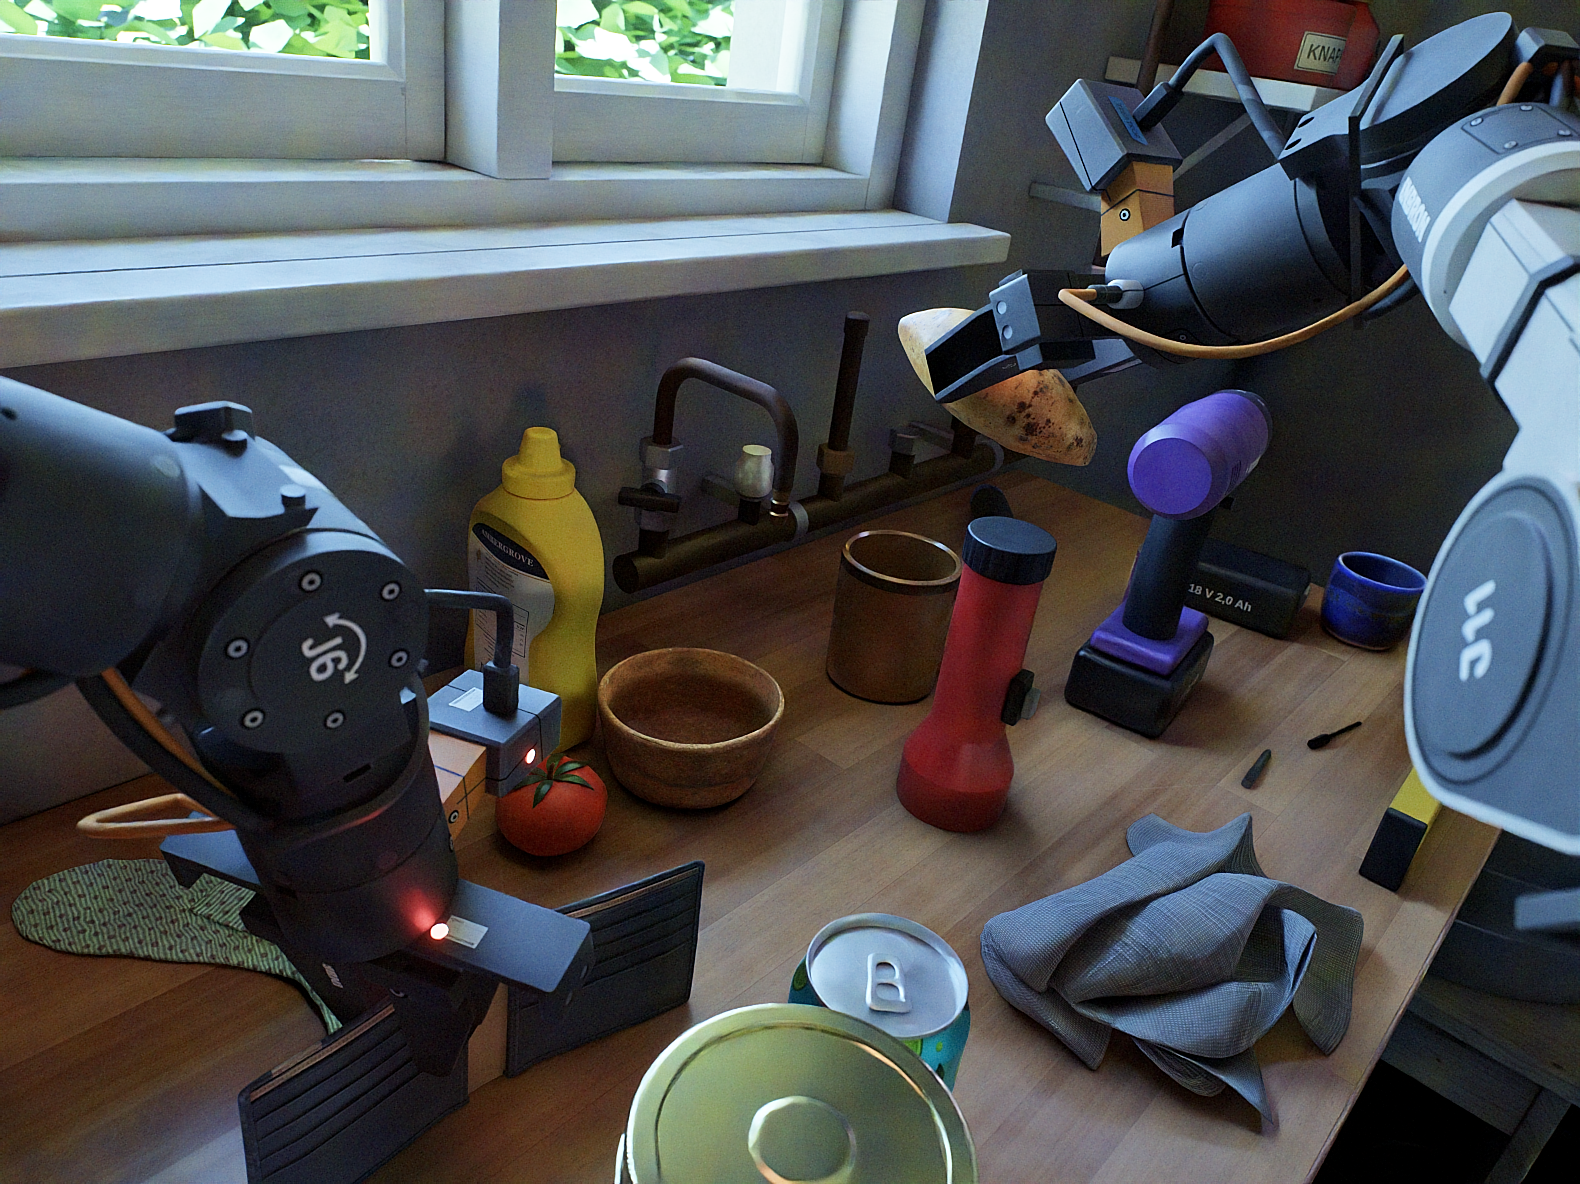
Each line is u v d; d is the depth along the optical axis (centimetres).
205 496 26.1
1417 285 34.4
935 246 90.6
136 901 54.2
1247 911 57.4
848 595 77.4
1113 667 79.7
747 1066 32.6
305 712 28.1
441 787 39.0
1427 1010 127.3
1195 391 160.0
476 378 69.0
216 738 30.4
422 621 29.4
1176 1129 50.8
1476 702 19.8
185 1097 45.8
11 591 22.2
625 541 84.5
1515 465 24.3
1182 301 44.3
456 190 69.8
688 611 87.7
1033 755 76.2
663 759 62.9
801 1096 32.0
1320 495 166.8
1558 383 23.2
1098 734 79.6
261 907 38.1
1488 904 122.9
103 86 58.6
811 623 88.6
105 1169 42.8
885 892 62.2
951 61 95.1
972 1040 53.8
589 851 62.0
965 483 120.3
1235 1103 52.6
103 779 61.2
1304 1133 51.6
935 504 114.4
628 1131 30.1
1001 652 63.5
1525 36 34.2
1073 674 81.5
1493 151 31.2
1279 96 99.4
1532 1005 128.4
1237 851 66.7
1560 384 23.1
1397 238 35.5
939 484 96.3
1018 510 116.0
